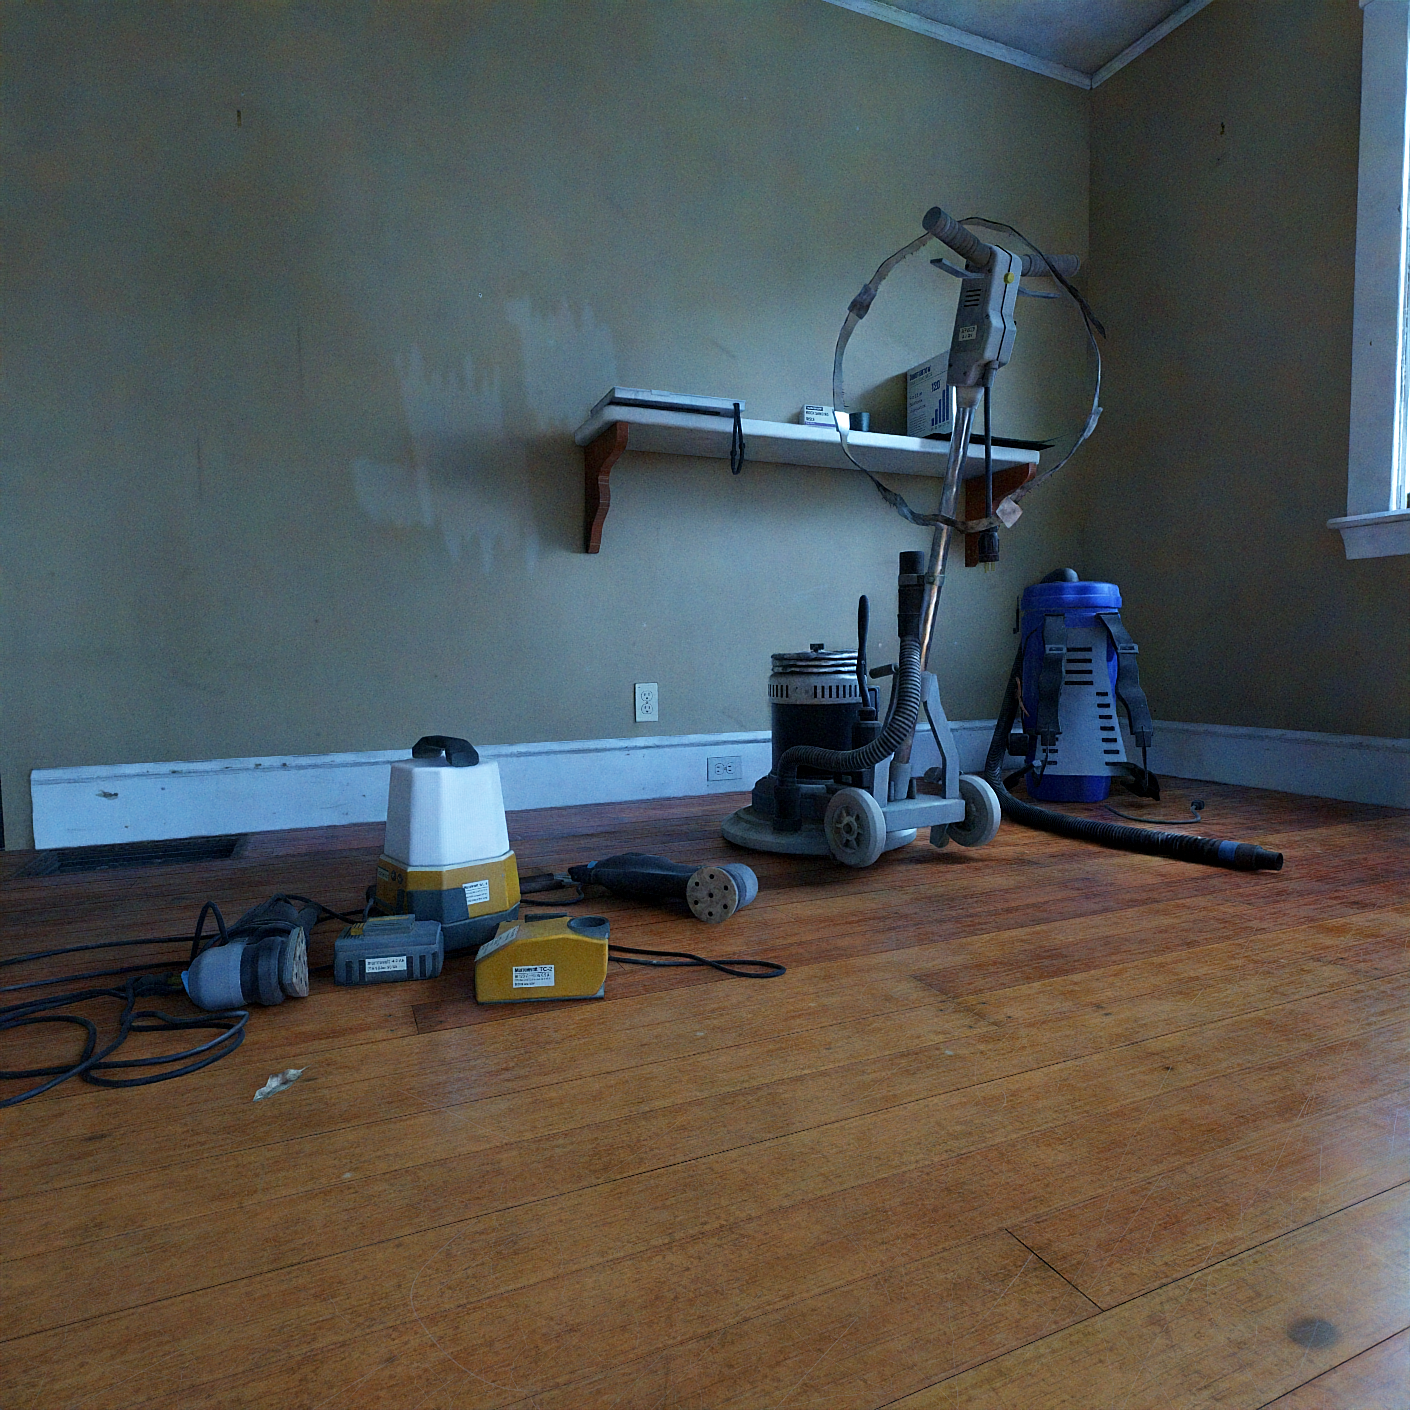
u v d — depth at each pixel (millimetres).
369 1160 752
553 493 2460
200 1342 554
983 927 1365
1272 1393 507
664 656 2620
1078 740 2332
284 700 2212
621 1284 601
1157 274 2952
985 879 1651
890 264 1544
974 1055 935
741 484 2693
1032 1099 842
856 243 2813
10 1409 506
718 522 2669
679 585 2628
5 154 1932
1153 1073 891
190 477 2105
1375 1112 811
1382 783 2358
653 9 2504
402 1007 1080
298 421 2192
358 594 2269
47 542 1998
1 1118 828
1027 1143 767
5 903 1563
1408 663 2311
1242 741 2713
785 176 2699
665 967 1207
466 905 1260
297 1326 567
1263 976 1149
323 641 2242
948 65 2920
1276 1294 585
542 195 2406
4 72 1924
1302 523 2547
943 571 1676
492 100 2340
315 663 2237
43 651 2006
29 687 1999
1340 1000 1069
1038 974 1165
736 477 2685
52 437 1992
